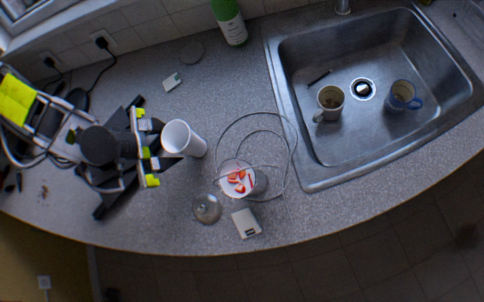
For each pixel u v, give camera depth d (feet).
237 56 1.878
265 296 1.709
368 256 2.279
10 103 0.316
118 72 1.701
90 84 1.555
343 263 2.219
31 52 1.204
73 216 0.592
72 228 0.511
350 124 1.947
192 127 1.388
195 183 1.088
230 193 0.824
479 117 1.341
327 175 1.173
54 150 0.397
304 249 2.439
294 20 2.172
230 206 1.007
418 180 1.095
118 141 0.757
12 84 0.360
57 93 1.376
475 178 2.988
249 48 1.942
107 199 0.781
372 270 2.068
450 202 2.768
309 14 2.228
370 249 2.374
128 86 1.595
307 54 2.278
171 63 1.813
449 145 1.232
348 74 2.353
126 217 0.781
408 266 2.019
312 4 2.349
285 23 2.146
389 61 2.449
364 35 2.386
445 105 1.885
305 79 2.325
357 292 1.770
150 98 1.531
